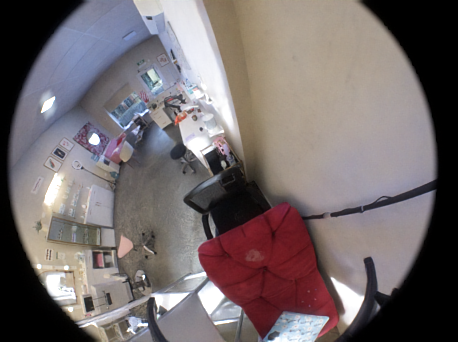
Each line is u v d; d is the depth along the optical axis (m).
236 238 0.522
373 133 0.099
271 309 0.359
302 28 0.098
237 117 0.622
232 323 0.595
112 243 1.619
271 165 0.792
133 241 1.623
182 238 1.480
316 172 0.357
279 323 0.250
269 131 0.574
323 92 0.179
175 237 1.512
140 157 3.009
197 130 1.456
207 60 0.448
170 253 1.380
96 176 2.242
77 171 1.579
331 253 0.351
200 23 0.229
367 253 0.122
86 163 1.968
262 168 1.034
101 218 1.724
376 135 0.093
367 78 0.061
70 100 1.079
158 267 1.268
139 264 1.331
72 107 1.446
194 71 0.853
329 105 0.184
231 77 0.414
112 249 1.604
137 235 1.679
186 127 1.586
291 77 0.241
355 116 0.129
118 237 1.754
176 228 1.590
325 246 0.407
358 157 0.158
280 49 0.196
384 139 0.077
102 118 2.824
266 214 0.575
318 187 0.374
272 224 0.514
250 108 0.603
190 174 2.063
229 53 0.318
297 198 0.607
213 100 0.891
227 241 0.529
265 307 0.380
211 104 1.071
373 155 0.113
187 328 0.211
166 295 0.493
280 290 0.396
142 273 1.202
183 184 1.994
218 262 0.484
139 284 0.993
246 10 0.144
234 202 1.023
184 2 0.153
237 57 0.341
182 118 1.707
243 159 1.092
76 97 1.297
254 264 0.441
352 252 0.197
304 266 0.403
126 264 1.352
